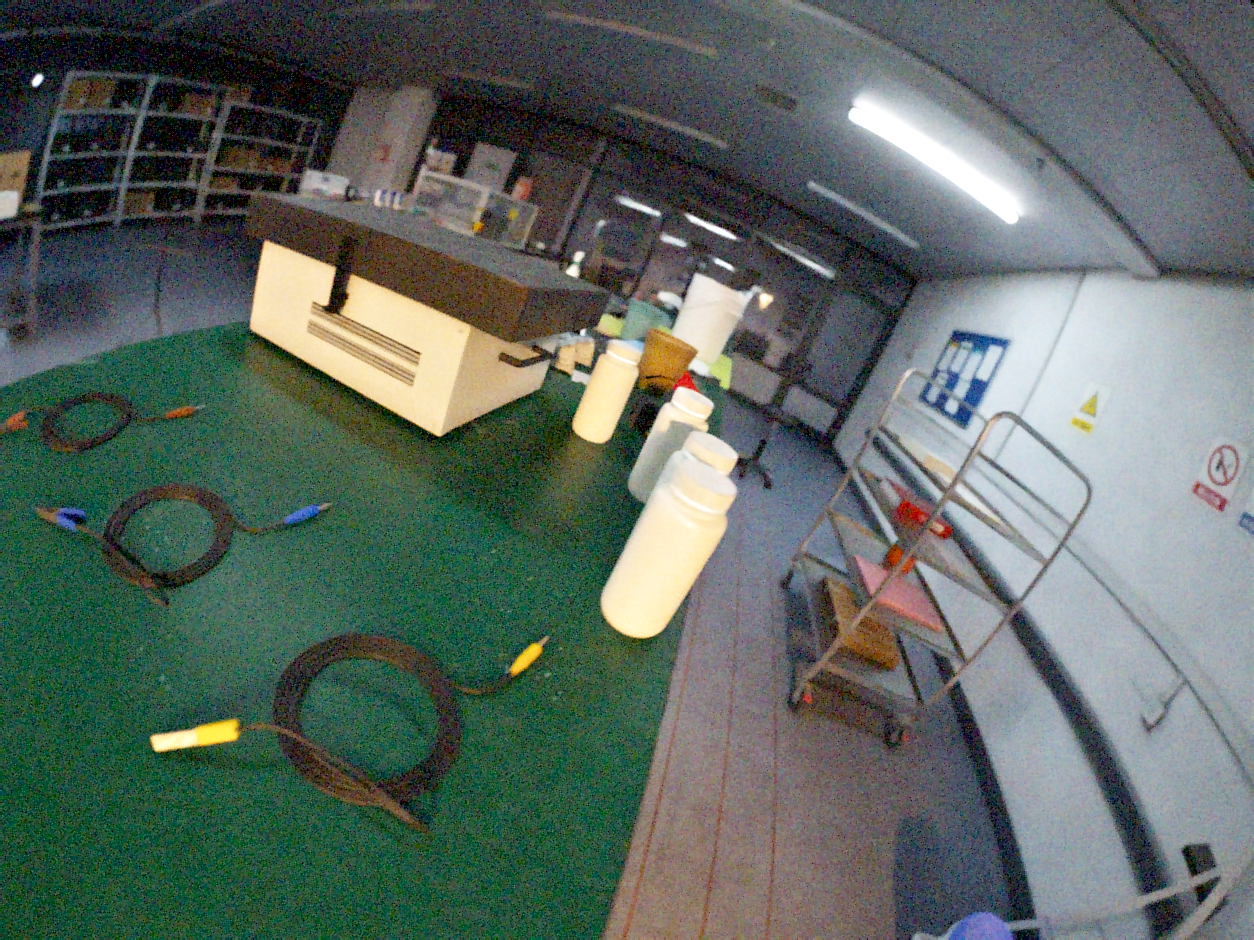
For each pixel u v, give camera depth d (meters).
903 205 3.258
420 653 0.331
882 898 0.943
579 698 0.365
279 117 4.814
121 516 0.258
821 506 3.884
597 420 0.805
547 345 0.841
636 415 0.937
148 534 0.270
